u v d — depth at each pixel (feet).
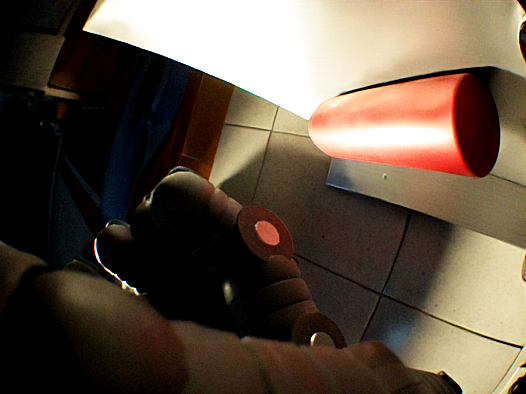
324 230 1.629
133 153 3.101
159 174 2.949
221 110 2.377
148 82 3.054
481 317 0.942
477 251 1.034
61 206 7.177
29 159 12.872
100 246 0.336
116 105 4.374
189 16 0.510
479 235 1.038
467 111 0.347
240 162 2.147
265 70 0.790
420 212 1.225
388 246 1.364
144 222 0.313
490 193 0.979
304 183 1.757
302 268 1.694
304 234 1.716
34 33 1.971
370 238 1.437
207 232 0.266
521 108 0.343
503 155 0.669
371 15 0.347
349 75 0.637
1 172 11.527
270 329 0.236
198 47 0.705
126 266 0.343
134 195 3.333
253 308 0.247
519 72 0.247
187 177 0.275
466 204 1.064
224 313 0.311
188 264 0.329
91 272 0.345
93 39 4.276
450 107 0.345
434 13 0.265
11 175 12.121
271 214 0.312
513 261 0.875
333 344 0.240
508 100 0.357
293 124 1.861
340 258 1.539
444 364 1.012
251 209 0.297
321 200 1.665
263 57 0.684
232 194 2.165
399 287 1.288
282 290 0.253
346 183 1.512
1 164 11.441
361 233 1.476
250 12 0.452
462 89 0.340
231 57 0.740
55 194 8.402
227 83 2.373
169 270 0.375
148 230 0.312
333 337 0.248
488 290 0.951
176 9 0.480
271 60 0.693
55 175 8.397
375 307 1.359
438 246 1.183
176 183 0.267
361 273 1.443
